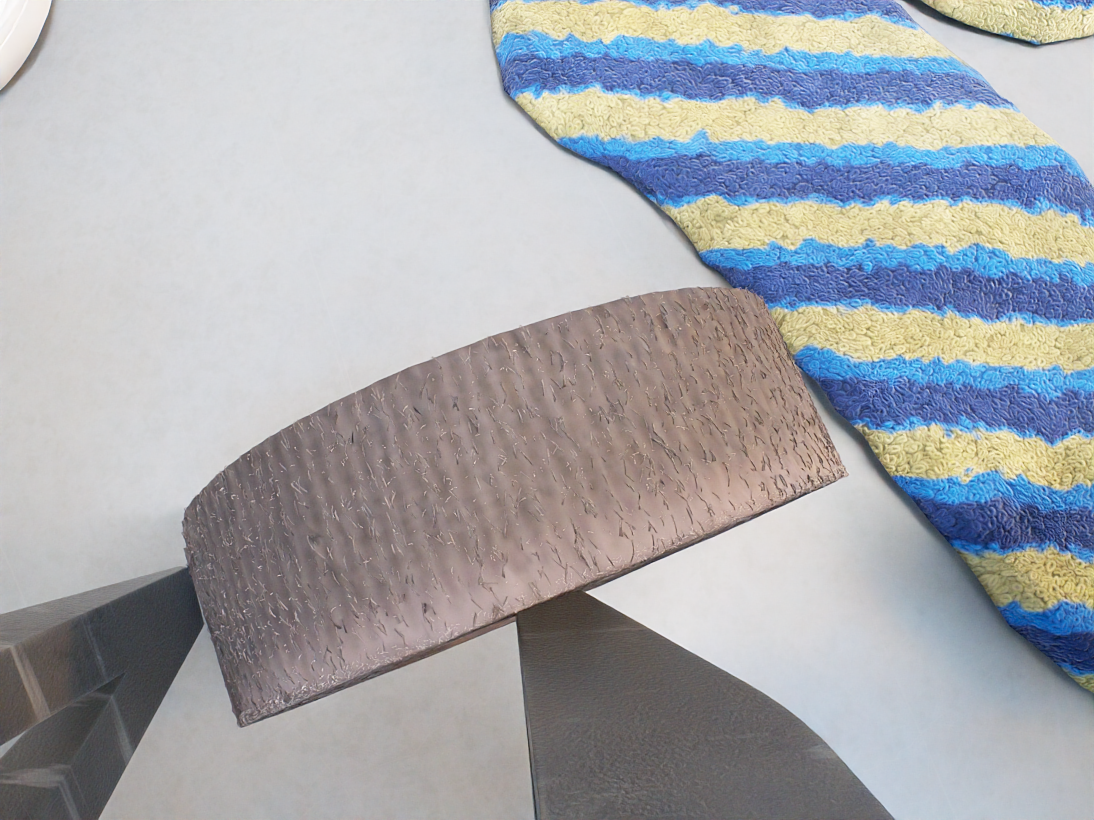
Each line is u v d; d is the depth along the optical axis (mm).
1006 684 156
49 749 91
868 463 167
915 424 160
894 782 154
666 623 162
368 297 180
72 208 188
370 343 177
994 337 162
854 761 155
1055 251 164
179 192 187
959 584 161
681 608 163
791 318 165
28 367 180
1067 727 154
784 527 165
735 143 175
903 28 179
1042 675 156
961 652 158
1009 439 159
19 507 173
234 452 173
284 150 188
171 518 171
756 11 181
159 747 161
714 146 175
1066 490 156
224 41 196
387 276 180
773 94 177
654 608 163
